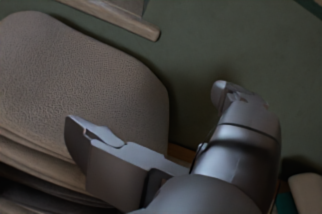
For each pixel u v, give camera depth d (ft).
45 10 1.697
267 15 1.714
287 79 1.992
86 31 1.788
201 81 2.010
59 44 1.361
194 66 1.940
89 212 1.230
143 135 1.246
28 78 1.110
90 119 1.167
